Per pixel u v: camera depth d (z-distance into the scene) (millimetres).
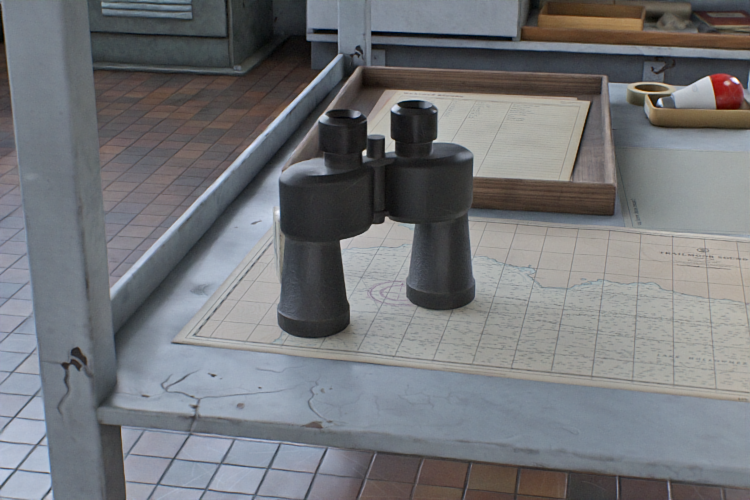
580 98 1739
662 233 1261
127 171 2409
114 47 3217
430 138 1024
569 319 1064
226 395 934
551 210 1316
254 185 1400
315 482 1367
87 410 917
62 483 945
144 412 911
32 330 1731
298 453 1425
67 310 889
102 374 921
